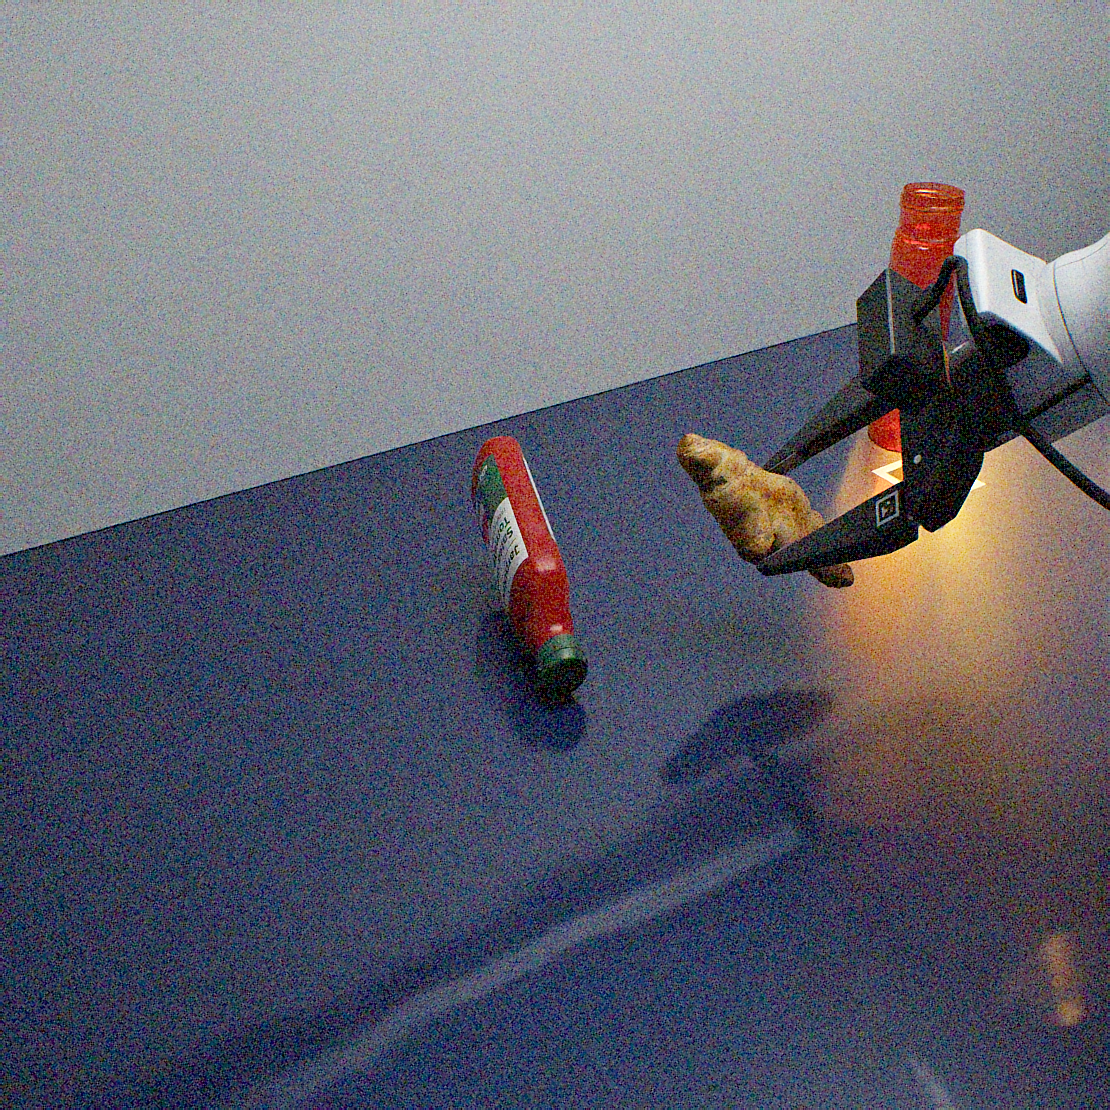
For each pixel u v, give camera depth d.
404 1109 0.572
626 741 0.808
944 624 0.934
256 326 1.065
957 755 0.799
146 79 0.940
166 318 1.016
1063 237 1.711
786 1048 0.603
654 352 1.345
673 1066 0.594
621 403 1.297
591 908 0.681
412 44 1.054
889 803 0.758
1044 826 0.742
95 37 0.909
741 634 0.919
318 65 1.013
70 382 0.990
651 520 1.073
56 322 0.966
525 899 0.687
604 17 1.155
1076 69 1.593
